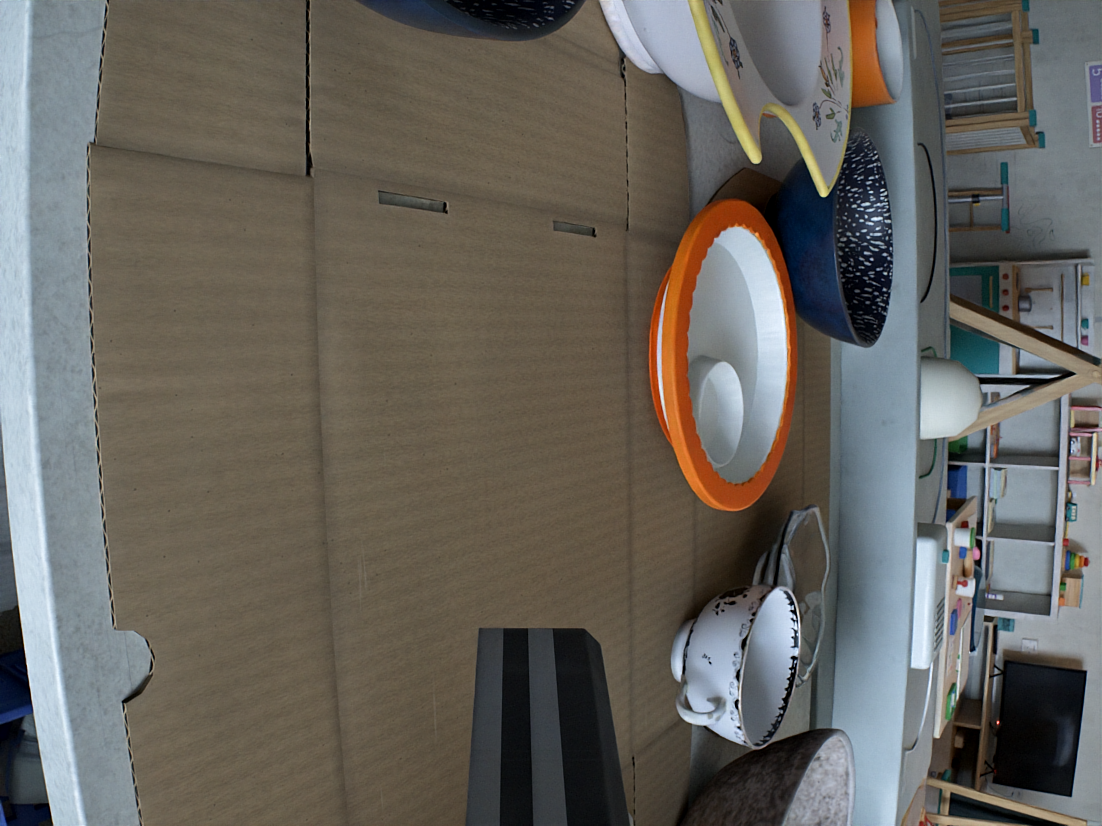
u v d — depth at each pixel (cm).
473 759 8.0
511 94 36.0
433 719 33.0
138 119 22.4
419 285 31.9
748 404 55.3
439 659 33.3
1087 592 420.6
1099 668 418.1
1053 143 414.5
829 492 74.0
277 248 26.5
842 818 58.7
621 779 8.0
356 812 29.7
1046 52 411.2
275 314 26.6
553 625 39.7
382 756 30.8
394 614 31.2
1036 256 425.0
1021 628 441.8
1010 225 431.4
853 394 76.1
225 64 24.6
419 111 31.5
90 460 22.0
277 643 26.9
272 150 26.2
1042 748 412.6
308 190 27.5
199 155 24.1
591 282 41.5
